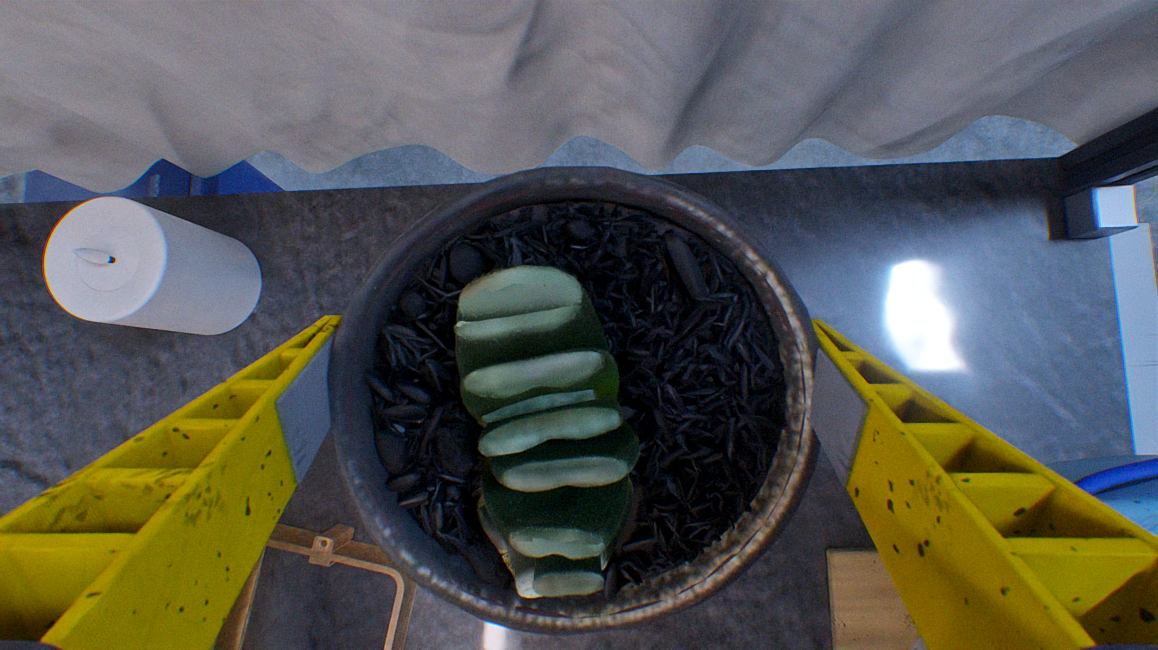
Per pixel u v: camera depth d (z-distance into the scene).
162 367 0.453
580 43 0.325
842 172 0.442
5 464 0.451
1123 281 0.427
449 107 0.351
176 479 0.081
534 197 0.114
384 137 0.440
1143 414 0.418
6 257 0.468
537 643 0.420
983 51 0.306
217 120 0.409
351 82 0.360
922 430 0.093
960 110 0.365
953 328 0.427
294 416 0.105
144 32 0.277
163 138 0.401
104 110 0.356
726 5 0.265
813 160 1.316
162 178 0.873
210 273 0.397
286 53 0.319
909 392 0.103
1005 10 0.277
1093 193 0.406
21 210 0.471
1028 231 0.431
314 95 0.364
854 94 0.378
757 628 0.413
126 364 0.454
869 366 0.113
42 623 0.075
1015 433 0.418
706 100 0.372
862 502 0.102
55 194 0.806
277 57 0.320
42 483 0.448
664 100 0.341
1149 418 0.417
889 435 0.094
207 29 0.286
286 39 0.308
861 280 0.433
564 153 1.346
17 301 0.463
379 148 0.457
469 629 0.423
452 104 0.347
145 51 0.297
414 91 0.348
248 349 0.451
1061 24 0.279
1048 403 0.419
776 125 0.378
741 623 0.414
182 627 0.077
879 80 0.357
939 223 0.435
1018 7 0.273
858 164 1.311
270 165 1.377
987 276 0.429
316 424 0.114
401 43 0.291
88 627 0.062
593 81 0.366
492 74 0.312
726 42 0.306
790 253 0.438
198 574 0.080
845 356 0.115
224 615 0.086
